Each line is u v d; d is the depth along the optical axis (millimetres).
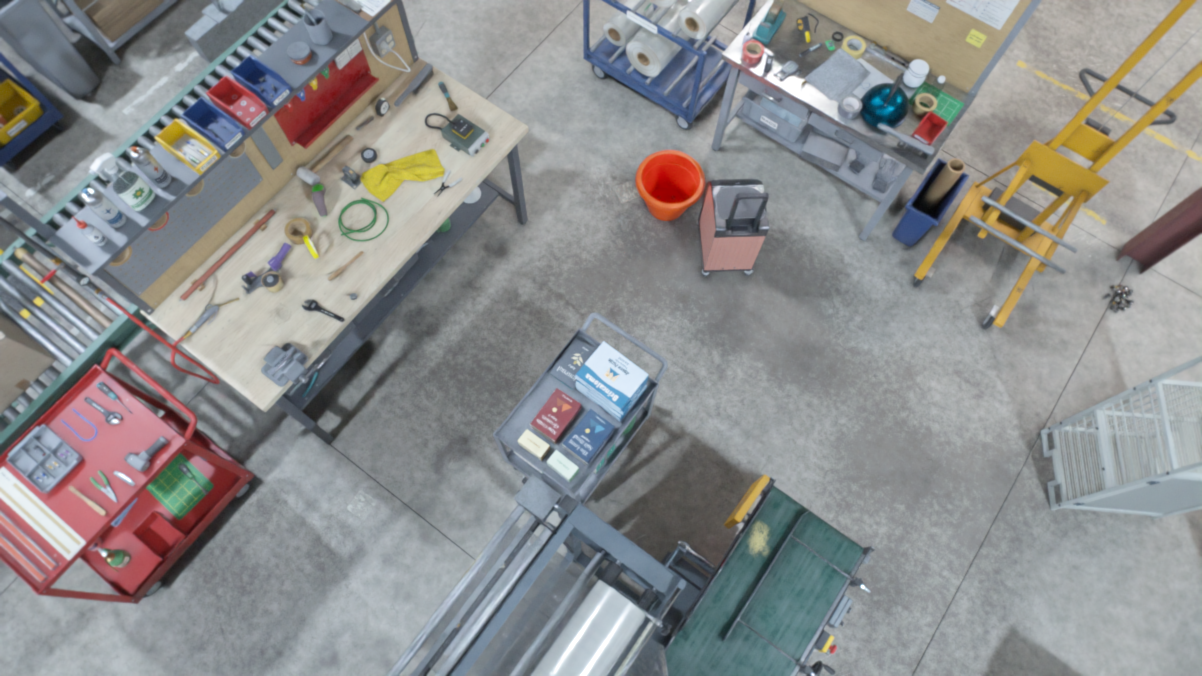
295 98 3405
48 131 4835
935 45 3924
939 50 3932
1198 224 4213
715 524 4025
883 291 4542
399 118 3842
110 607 3817
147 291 3334
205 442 3928
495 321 4422
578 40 5186
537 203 4715
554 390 3587
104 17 4812
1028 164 3960
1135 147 4957
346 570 3903
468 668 2339
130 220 2811
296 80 3057
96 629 3778
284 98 3021
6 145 4516
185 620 3802
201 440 3932
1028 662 3809
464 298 4471
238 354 3368
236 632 3786
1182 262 4654
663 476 4112
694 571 3705
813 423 4237
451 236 4371
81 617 3797
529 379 4297
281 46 3117
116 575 3683
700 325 4438
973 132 4974
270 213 3596
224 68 4023
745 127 4953
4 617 3790
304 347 3386
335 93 3602
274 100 2972
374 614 3829
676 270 4565
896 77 4061
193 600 3836
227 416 4185
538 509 2569
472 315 4433
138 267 3192
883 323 4466
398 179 3703
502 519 4012
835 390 4310
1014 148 4935
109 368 4271
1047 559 3993
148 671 3714
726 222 4065
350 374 4287
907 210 4405
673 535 4000
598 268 4560
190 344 3380
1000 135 4970
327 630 3798
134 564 3703
